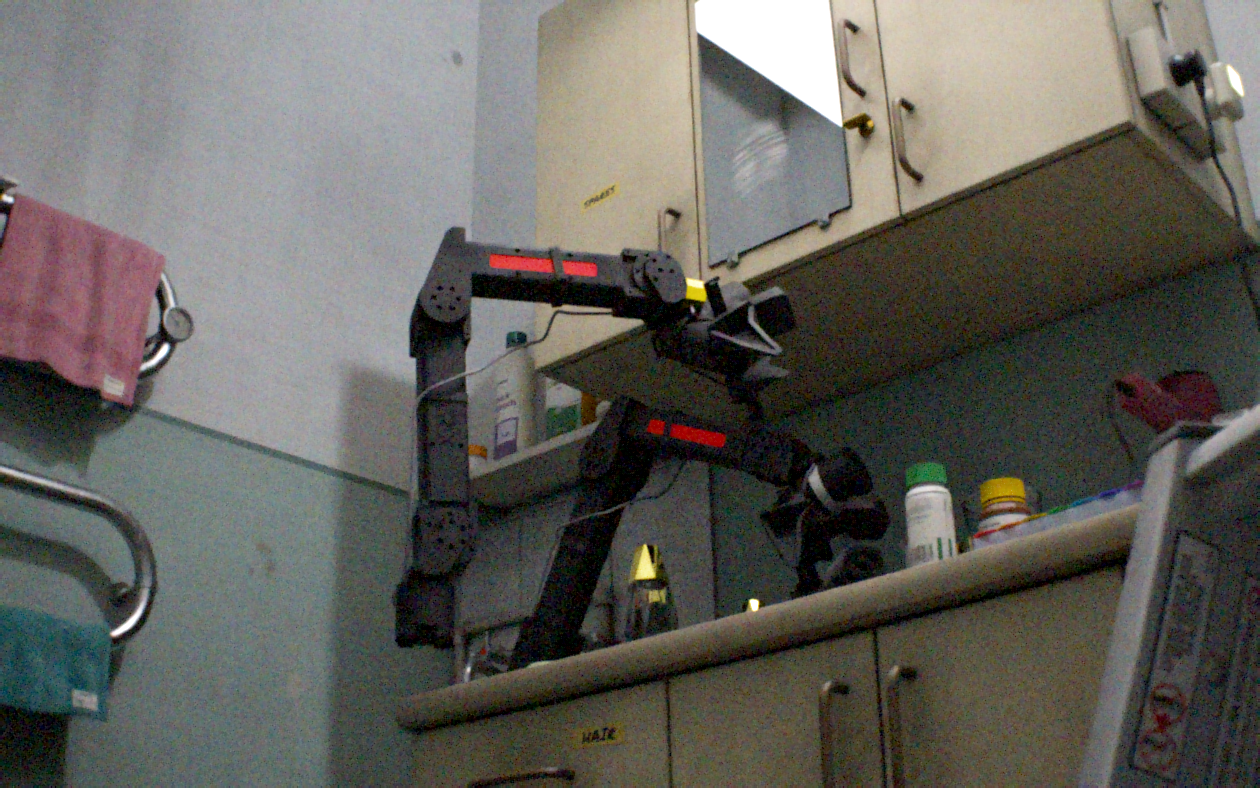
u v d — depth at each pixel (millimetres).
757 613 1471
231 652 2299
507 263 1741
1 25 2284
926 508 1453
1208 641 737
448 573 1605
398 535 2624
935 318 2019
